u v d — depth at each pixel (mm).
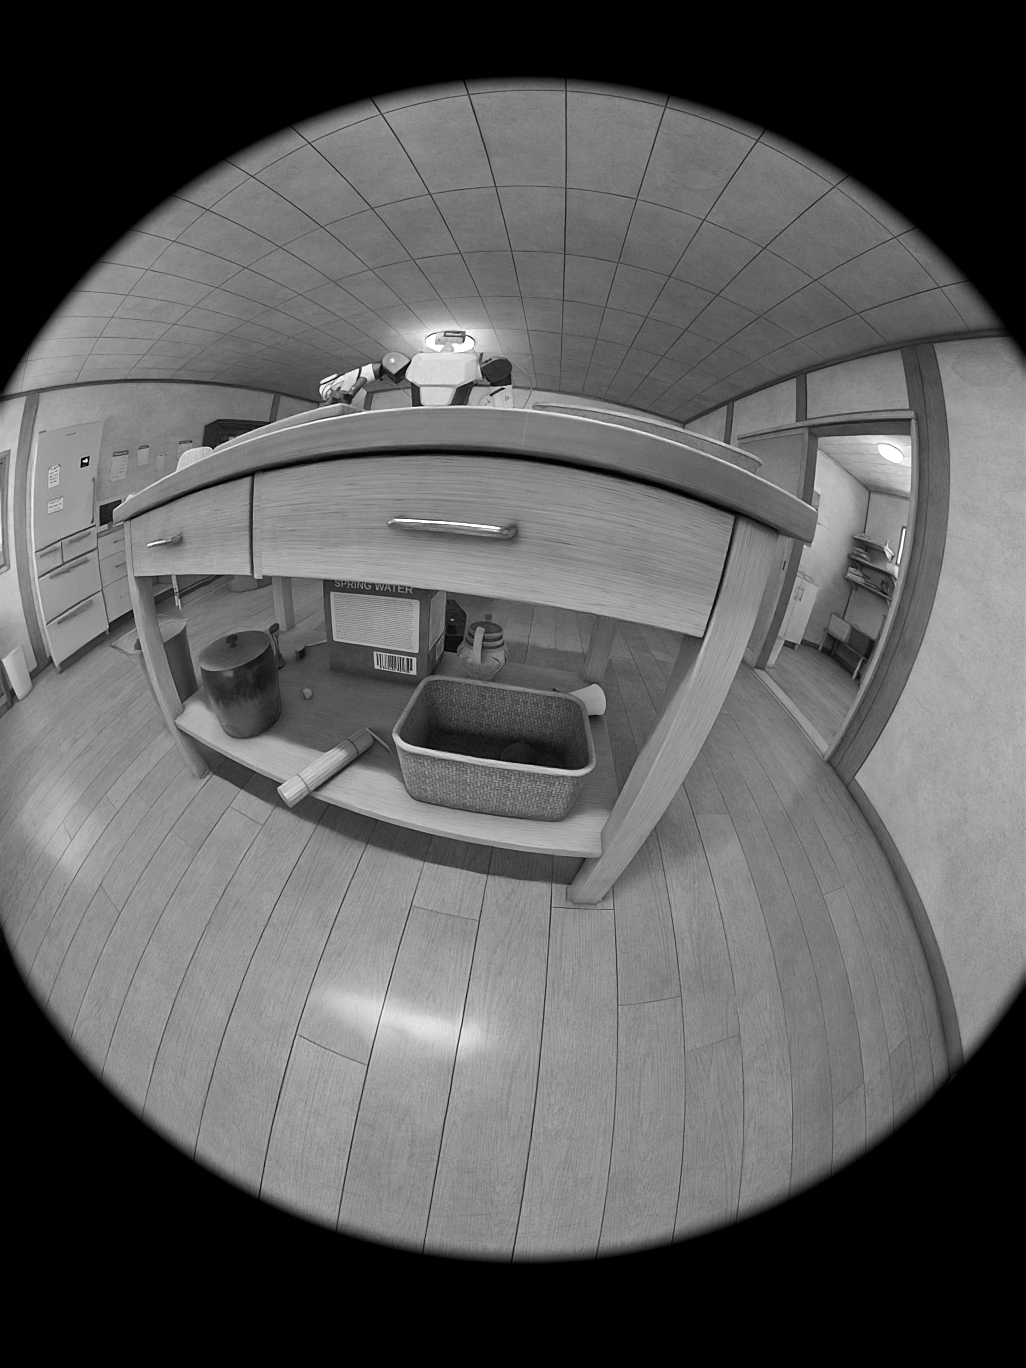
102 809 313
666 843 836
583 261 784
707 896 665
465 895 648
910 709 705
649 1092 192
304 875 573
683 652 405
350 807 566
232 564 342
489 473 289
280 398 2719
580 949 550
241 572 348
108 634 1097
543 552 323
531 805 585
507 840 566
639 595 334
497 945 546
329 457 294
